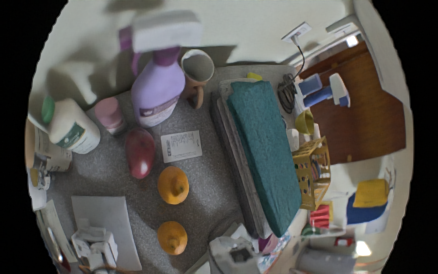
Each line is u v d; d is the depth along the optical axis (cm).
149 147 26.1
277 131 34.8
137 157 24.2
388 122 58.2
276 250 163.4
